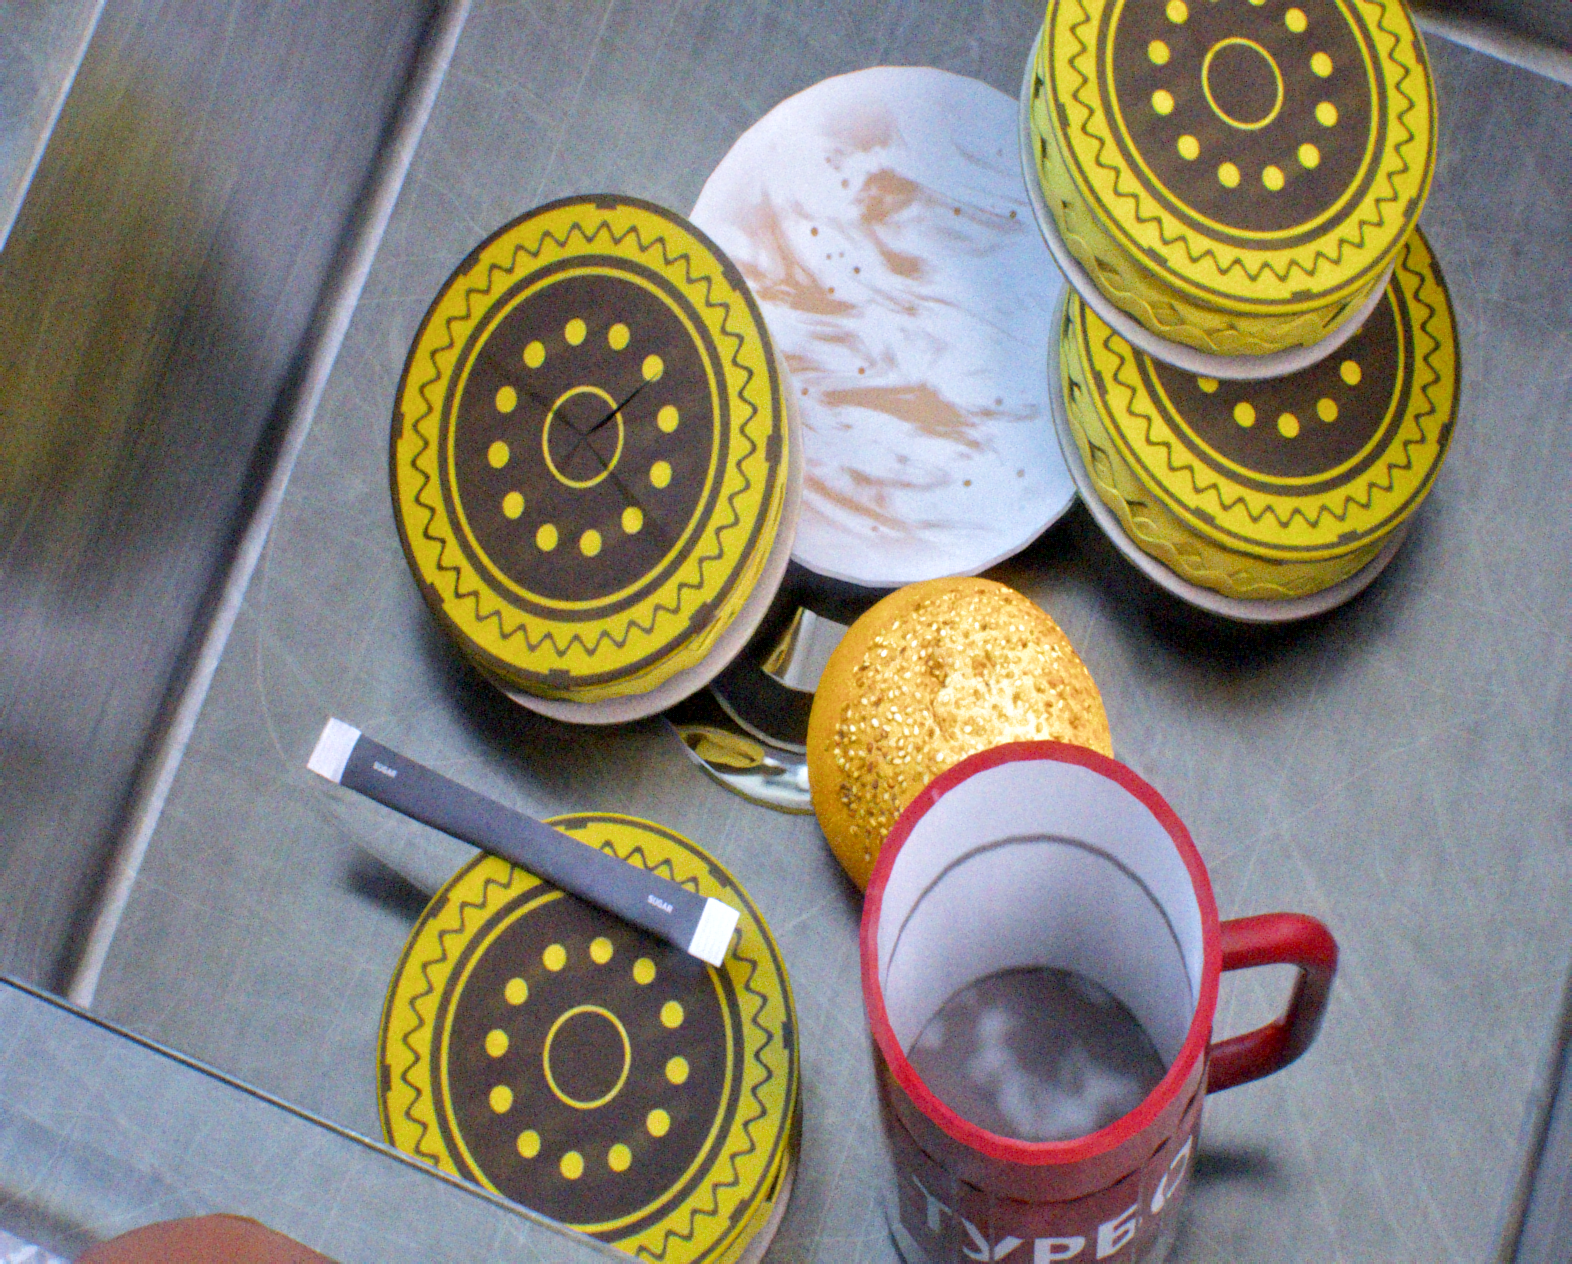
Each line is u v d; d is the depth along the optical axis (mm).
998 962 1070
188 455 1091
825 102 1160
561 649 1085
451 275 1112
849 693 1079
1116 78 1086
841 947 1088
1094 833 1018
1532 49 1172
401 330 1154
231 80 1066
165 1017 1087
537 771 1108
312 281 1143
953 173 1157
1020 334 1142
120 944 1094
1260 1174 1064
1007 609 1084
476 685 1117
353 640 1122
